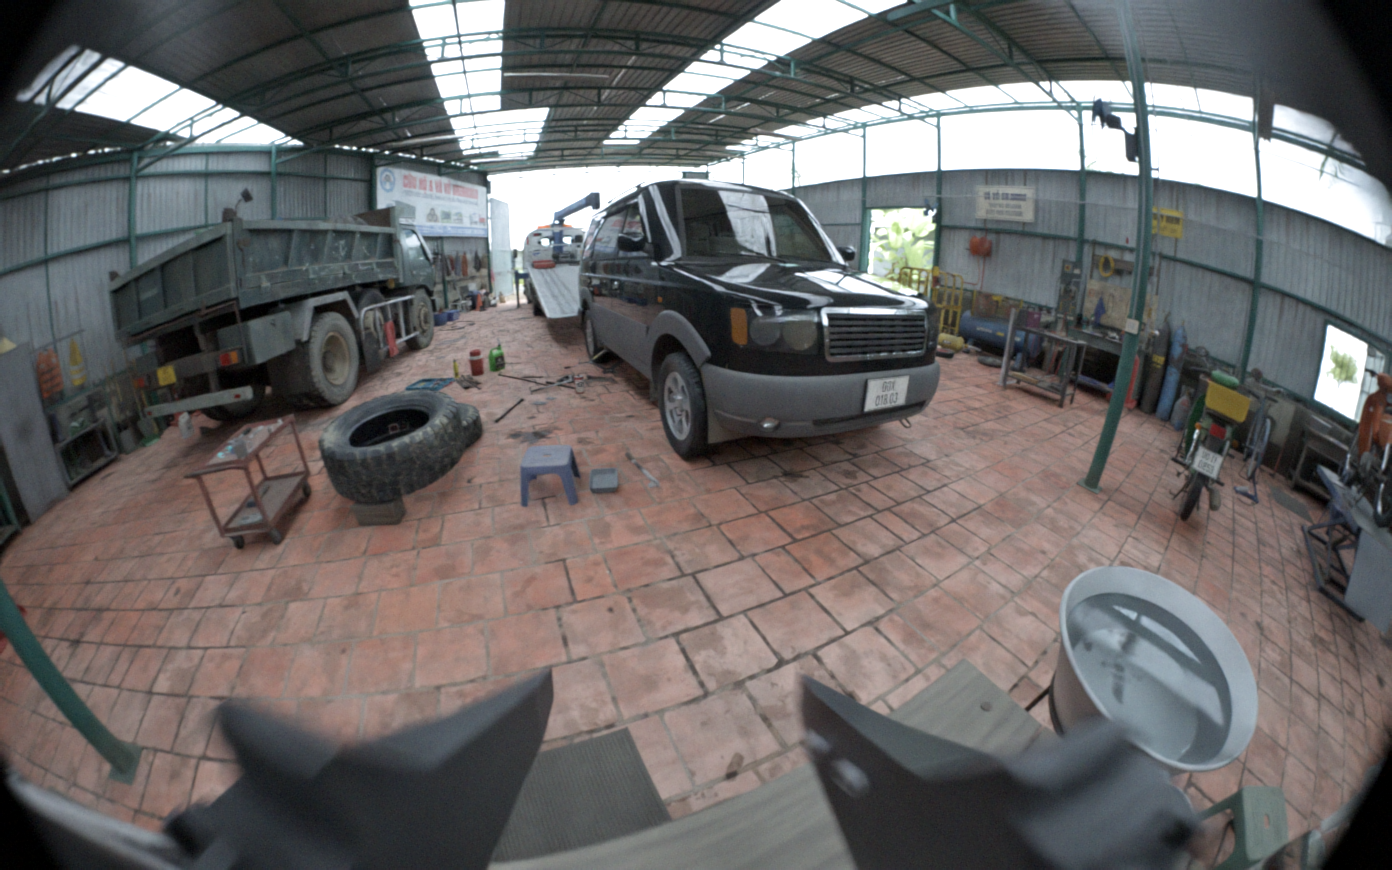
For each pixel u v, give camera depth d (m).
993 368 5.386
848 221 9.229
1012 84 4.011
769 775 0.897
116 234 1.685
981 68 3.731
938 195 6.568
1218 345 2.722
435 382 4.190
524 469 2.063
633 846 0.266
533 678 0.096
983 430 3.127
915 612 1.422
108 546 1.041
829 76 5.427
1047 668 1.049
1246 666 0.267
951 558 1.694
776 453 2.735
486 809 0.061
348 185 6.264
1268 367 1.992
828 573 1.670
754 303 1.893
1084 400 4.129
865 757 0.066
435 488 2.242
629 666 1.255
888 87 5.329
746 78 5.923
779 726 1.042
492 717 0.071
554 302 6.360
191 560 1.273
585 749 0.960
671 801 0.834
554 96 6.287
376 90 4.024
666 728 1.047
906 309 2.112
